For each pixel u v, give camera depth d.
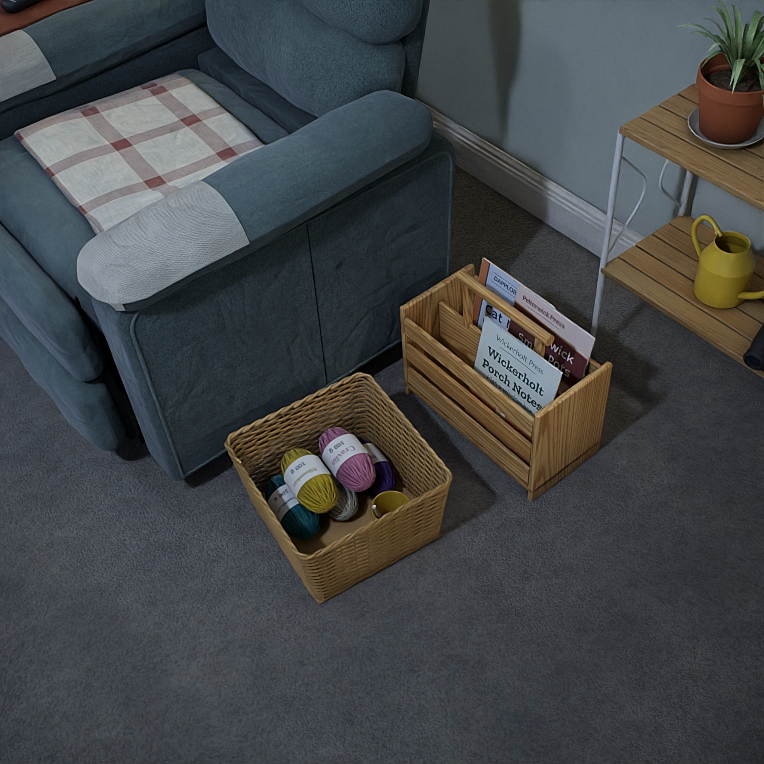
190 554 1.977
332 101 1.961
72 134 2.049
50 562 1.984
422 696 1.750
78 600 1.922
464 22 2.467
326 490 1.897
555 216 2.552
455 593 1.883
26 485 2.118
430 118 1.869
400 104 1.846
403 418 1.923
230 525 2.018
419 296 2.046
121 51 2.174
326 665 1.800
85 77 2.169
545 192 2.537
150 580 1.942
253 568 1.947
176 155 1.997
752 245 2.095
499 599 1.869
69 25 2.125
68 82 2.142
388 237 1.996
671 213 2.236
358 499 2.036
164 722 1.747
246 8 2.072
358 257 1.971
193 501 2.064
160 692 1.785
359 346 2.140
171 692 1.784
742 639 1.787
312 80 1.971
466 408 2.023
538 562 1.917
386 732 1.711
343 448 1.943
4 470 2.149
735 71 1.596
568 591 1.872
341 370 2.146
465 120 2.671
